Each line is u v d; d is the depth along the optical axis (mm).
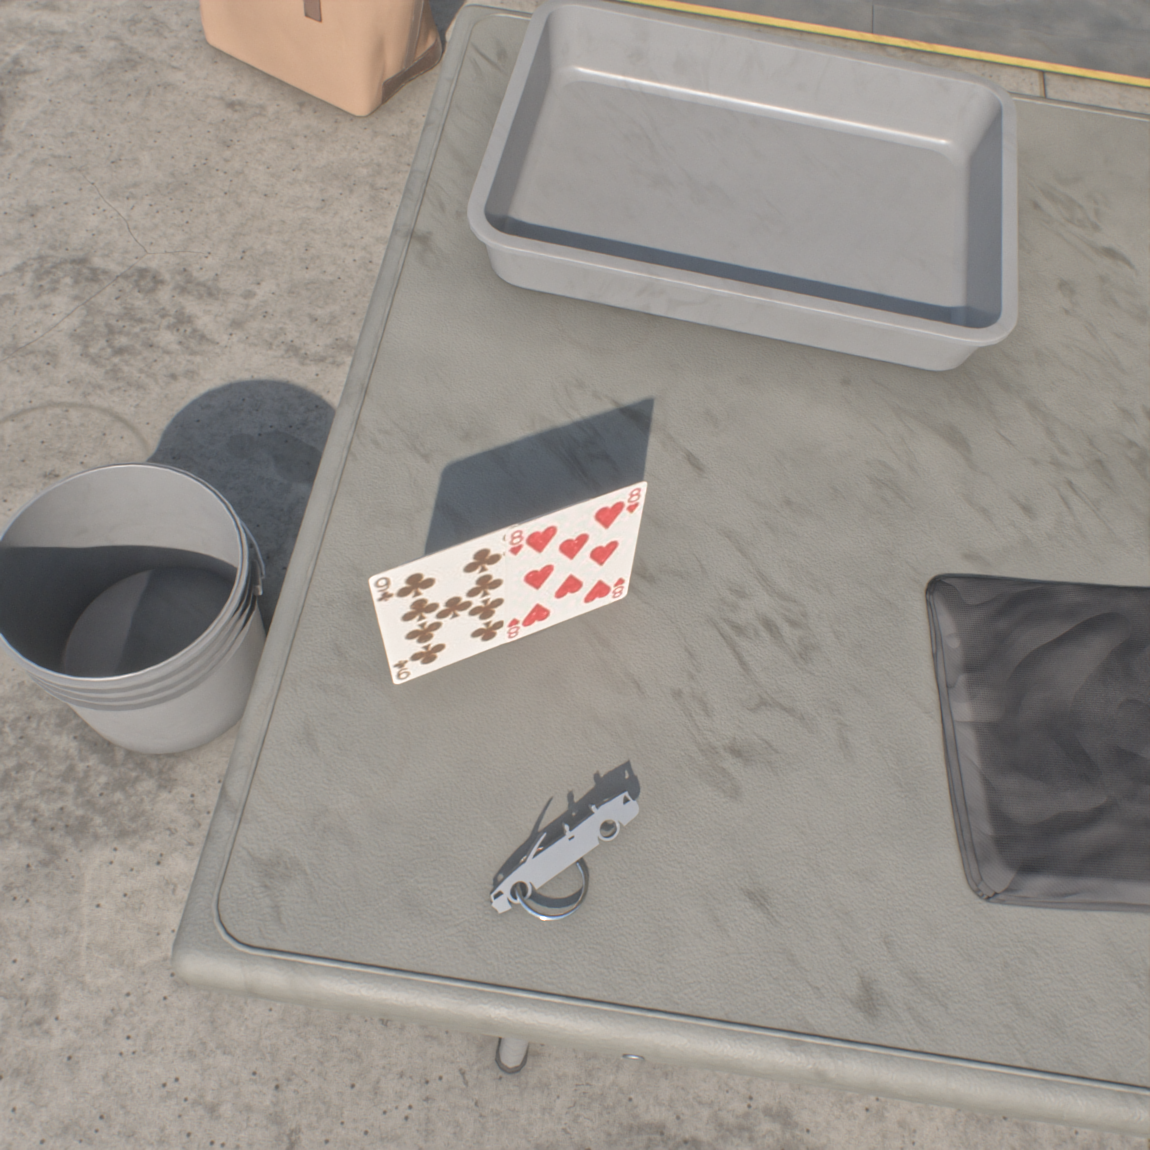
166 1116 1061
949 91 675
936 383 611
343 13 1605
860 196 673
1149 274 666
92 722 1162
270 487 1406
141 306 1529
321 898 452
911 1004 451
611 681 509
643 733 498
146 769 1220
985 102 672
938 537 562
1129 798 498
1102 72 1946
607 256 575
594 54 695
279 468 1421
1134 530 574
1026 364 623
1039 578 555
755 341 614
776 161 682
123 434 1426
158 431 1433
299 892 452
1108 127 728
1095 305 649
